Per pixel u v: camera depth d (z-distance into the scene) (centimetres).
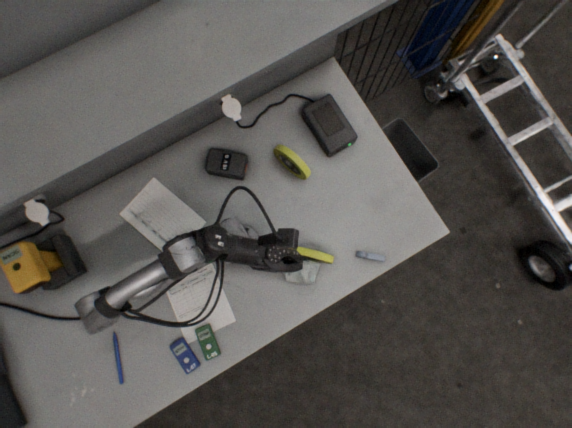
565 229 176.2
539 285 199.0
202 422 187.4
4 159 59.8
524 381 191.2
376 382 190.7
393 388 190.3
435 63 204.4
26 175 59.4
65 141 60.4
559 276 177.8
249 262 85.7
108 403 99.8
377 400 189.3
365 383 190.6
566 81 217.9
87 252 106.3
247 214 108.2
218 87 62.0
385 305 196.9
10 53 58.9
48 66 62.4
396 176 110.2
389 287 198.5
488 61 210.0
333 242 107.0
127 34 63.5
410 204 108.9
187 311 103.6
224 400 189.0
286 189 109.5
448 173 208.8
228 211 108.3
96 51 62.9
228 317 103.4
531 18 224.3
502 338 194.5
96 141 60.4
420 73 217.9
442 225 107.9
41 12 55.7
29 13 54.9
